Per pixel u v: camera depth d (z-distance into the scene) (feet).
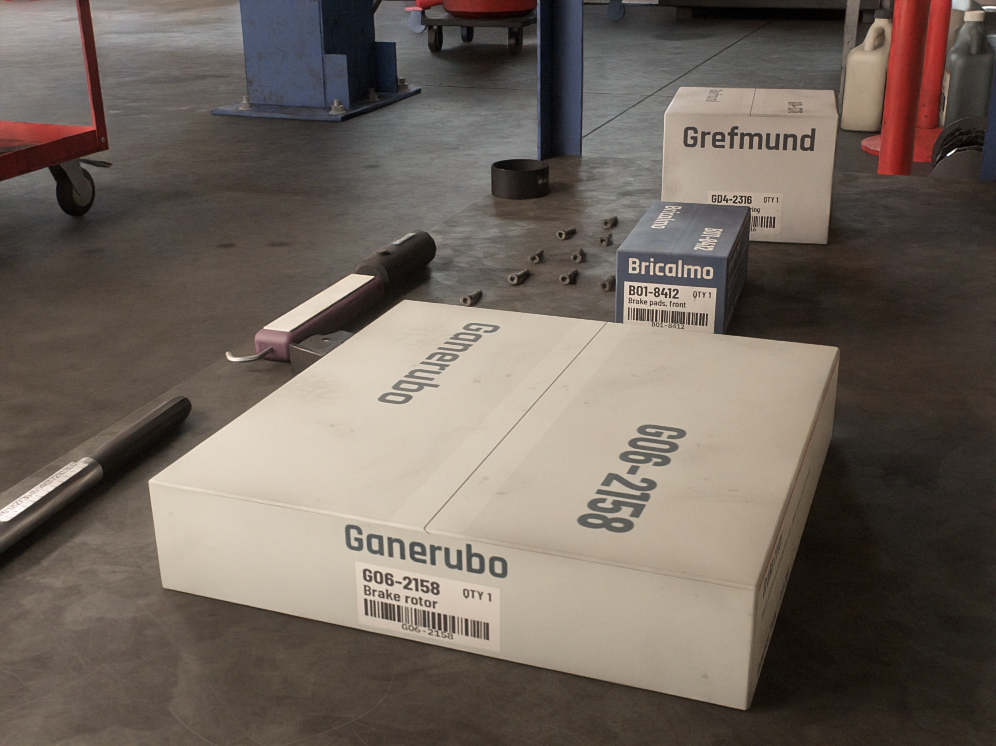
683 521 1.887
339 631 1.998
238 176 9.243
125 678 1.886
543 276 3.796
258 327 6.055
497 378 2.444
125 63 15.370
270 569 2.016
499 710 1.802
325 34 11.509
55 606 2.079
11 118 11.739
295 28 11.554
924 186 4.846
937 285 3.662
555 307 3.516
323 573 1.979
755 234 4.114
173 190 8.840
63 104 12.472
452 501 1.958
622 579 1.781
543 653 1.879
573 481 2.018
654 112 11.599
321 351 3.000
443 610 1.918
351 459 2.106
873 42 10.348
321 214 8.135
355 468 2.073
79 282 6.789
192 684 1.870
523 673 1.885
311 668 1.904
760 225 4.099
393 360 2.544
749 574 1.740
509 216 4.490
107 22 20.189
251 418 2.275
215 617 2.041
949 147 7.919
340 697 1.835
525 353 2.572
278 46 11.684
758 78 13.523
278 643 1.969
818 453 2.385
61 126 8.137
